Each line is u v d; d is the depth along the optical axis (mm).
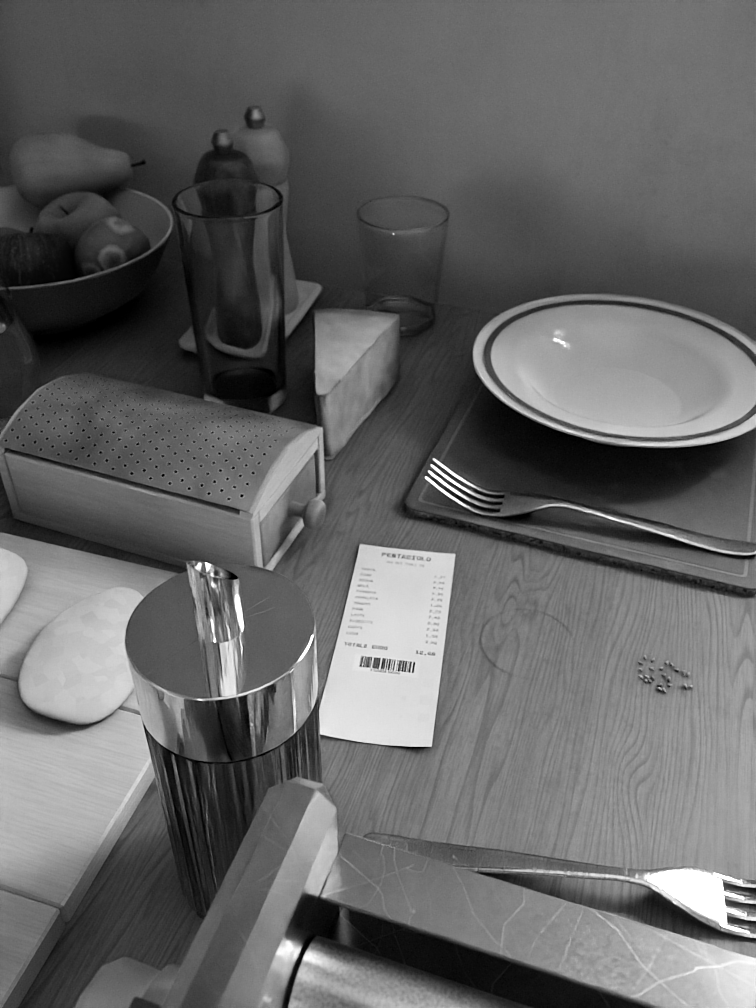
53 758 417
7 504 583
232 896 224
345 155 815
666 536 548
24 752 419
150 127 858
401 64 754
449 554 545
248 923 219
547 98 734
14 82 875
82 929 370
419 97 765
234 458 512
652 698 466
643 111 717
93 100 860
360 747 440
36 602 495
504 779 427
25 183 780
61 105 874
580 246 796
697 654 490
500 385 617
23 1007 346
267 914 222
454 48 734
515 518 568
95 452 525
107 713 433
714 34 672
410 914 248
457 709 459
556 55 714
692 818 412
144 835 403
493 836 404
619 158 743
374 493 596
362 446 638
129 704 442
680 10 670
